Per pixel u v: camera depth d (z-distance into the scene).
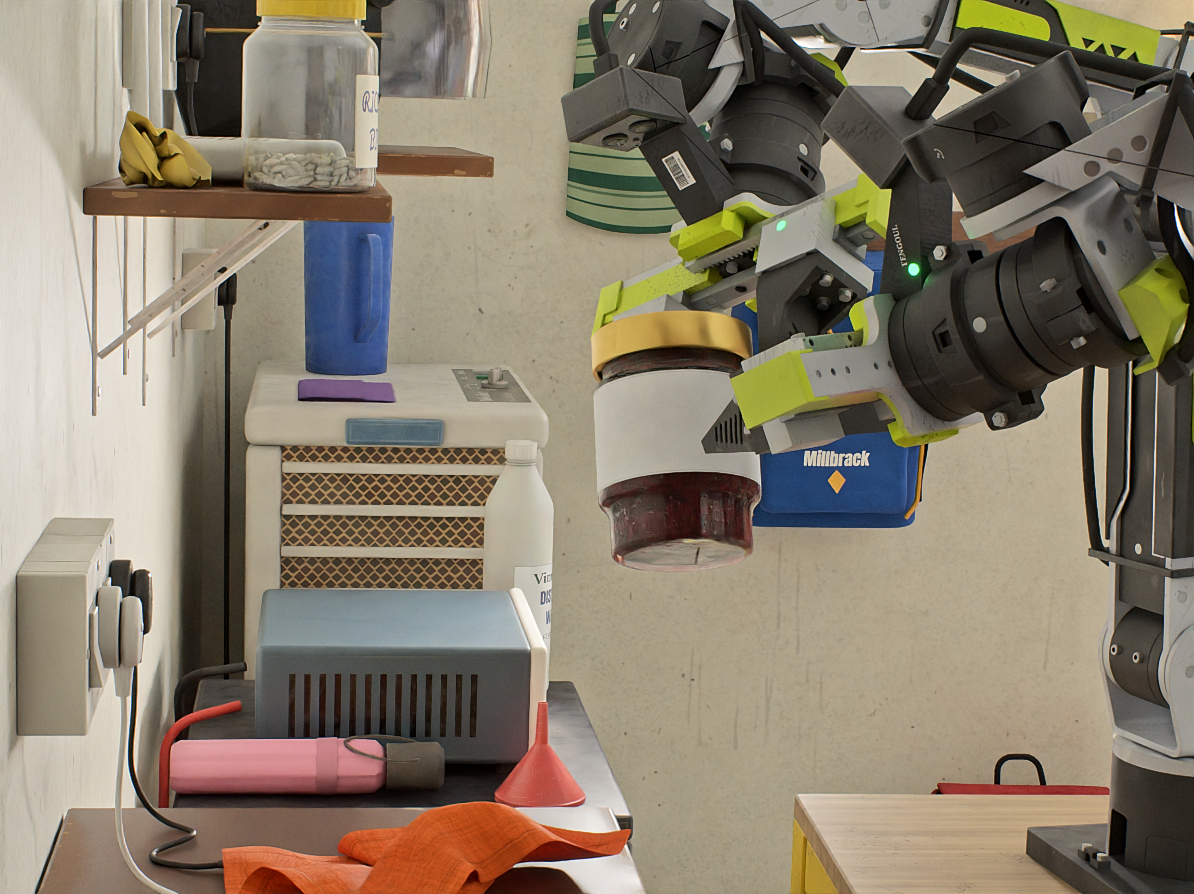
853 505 3.184
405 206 3.237
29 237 1.263
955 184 0.933
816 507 3.183
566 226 3.266
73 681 1.237
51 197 1.364
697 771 3.394
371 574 2.726
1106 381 3.384
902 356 0.970
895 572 3.387
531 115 3.240
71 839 1.419
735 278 1.150
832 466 3.164
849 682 3.402
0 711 1.174
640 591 3.348
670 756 3.387
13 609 1.220
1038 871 1.388
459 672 2.220
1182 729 1.317
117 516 1.856
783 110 1.173
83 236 1.553
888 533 3.378
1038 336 0.932
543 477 3.310
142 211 1.550
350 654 2.206
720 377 1.062
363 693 2.212
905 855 1.412
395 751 2.159
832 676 3.398
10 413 1.196
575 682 3.356
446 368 3.141
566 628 3.344
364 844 1.383
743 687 3.385
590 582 3.338
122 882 1.343
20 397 1.236
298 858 1.382
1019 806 1.522
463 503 2.727
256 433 2.673
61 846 1.404
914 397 0.974
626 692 3.366
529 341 3.282
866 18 1.181
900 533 3.380
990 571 3.403
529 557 2.533
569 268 3.274
